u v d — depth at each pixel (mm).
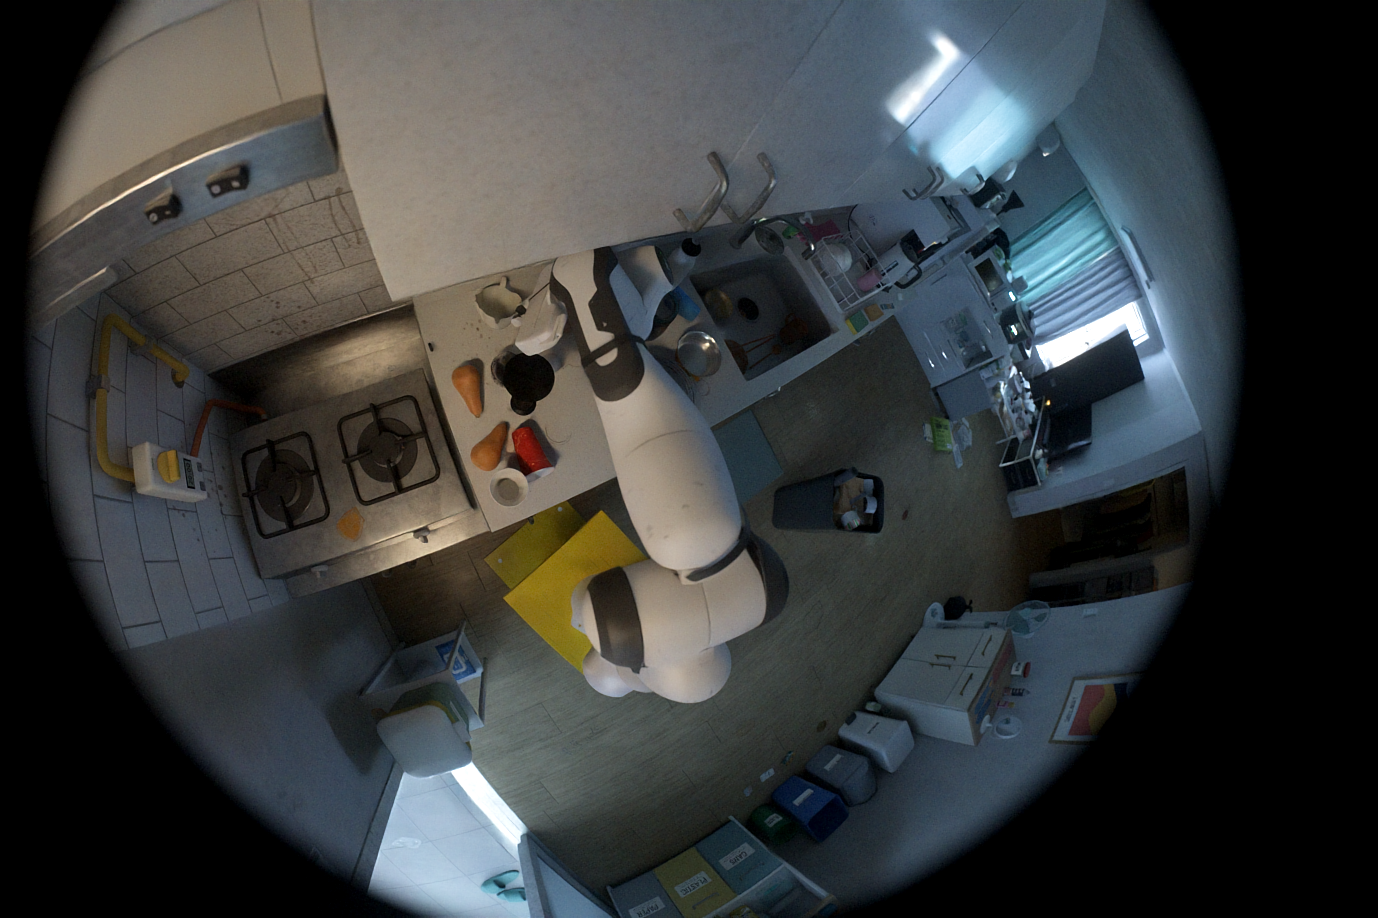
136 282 321
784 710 1431
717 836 915
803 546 1899
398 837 592
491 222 337
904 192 830
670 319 983
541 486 846
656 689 327
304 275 610
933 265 2156
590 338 421
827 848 717
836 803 950
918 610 1928
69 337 178
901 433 2530
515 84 220
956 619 1891
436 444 834
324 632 697
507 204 326
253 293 553
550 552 1511
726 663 329
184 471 356
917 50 326
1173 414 1279
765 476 2007
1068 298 3055
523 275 1049
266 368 752
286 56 132
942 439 2638
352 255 651
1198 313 587
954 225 1437
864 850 596
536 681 1240
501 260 399
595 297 449
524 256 414
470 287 970
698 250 1059
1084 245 2764
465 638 1128
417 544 831
